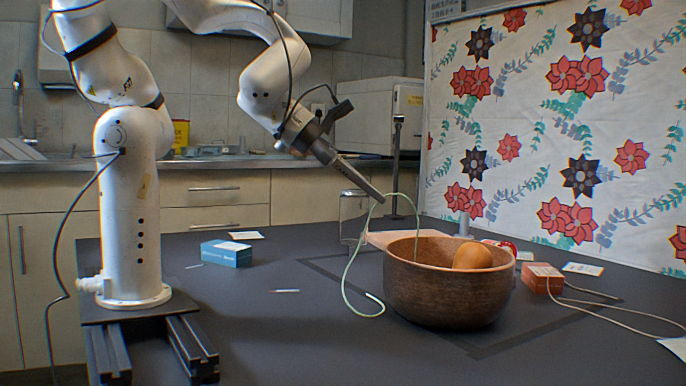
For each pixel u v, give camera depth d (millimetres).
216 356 587
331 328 784
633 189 1191
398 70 2901
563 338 748
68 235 1562
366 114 2415
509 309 886
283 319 814
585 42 1293
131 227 695
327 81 2662
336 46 2673
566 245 1380
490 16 1601
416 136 2217
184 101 2275
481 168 1674
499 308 775
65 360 1591
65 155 1917
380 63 2827
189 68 2266
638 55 1155
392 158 2292
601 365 645
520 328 794
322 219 2081
